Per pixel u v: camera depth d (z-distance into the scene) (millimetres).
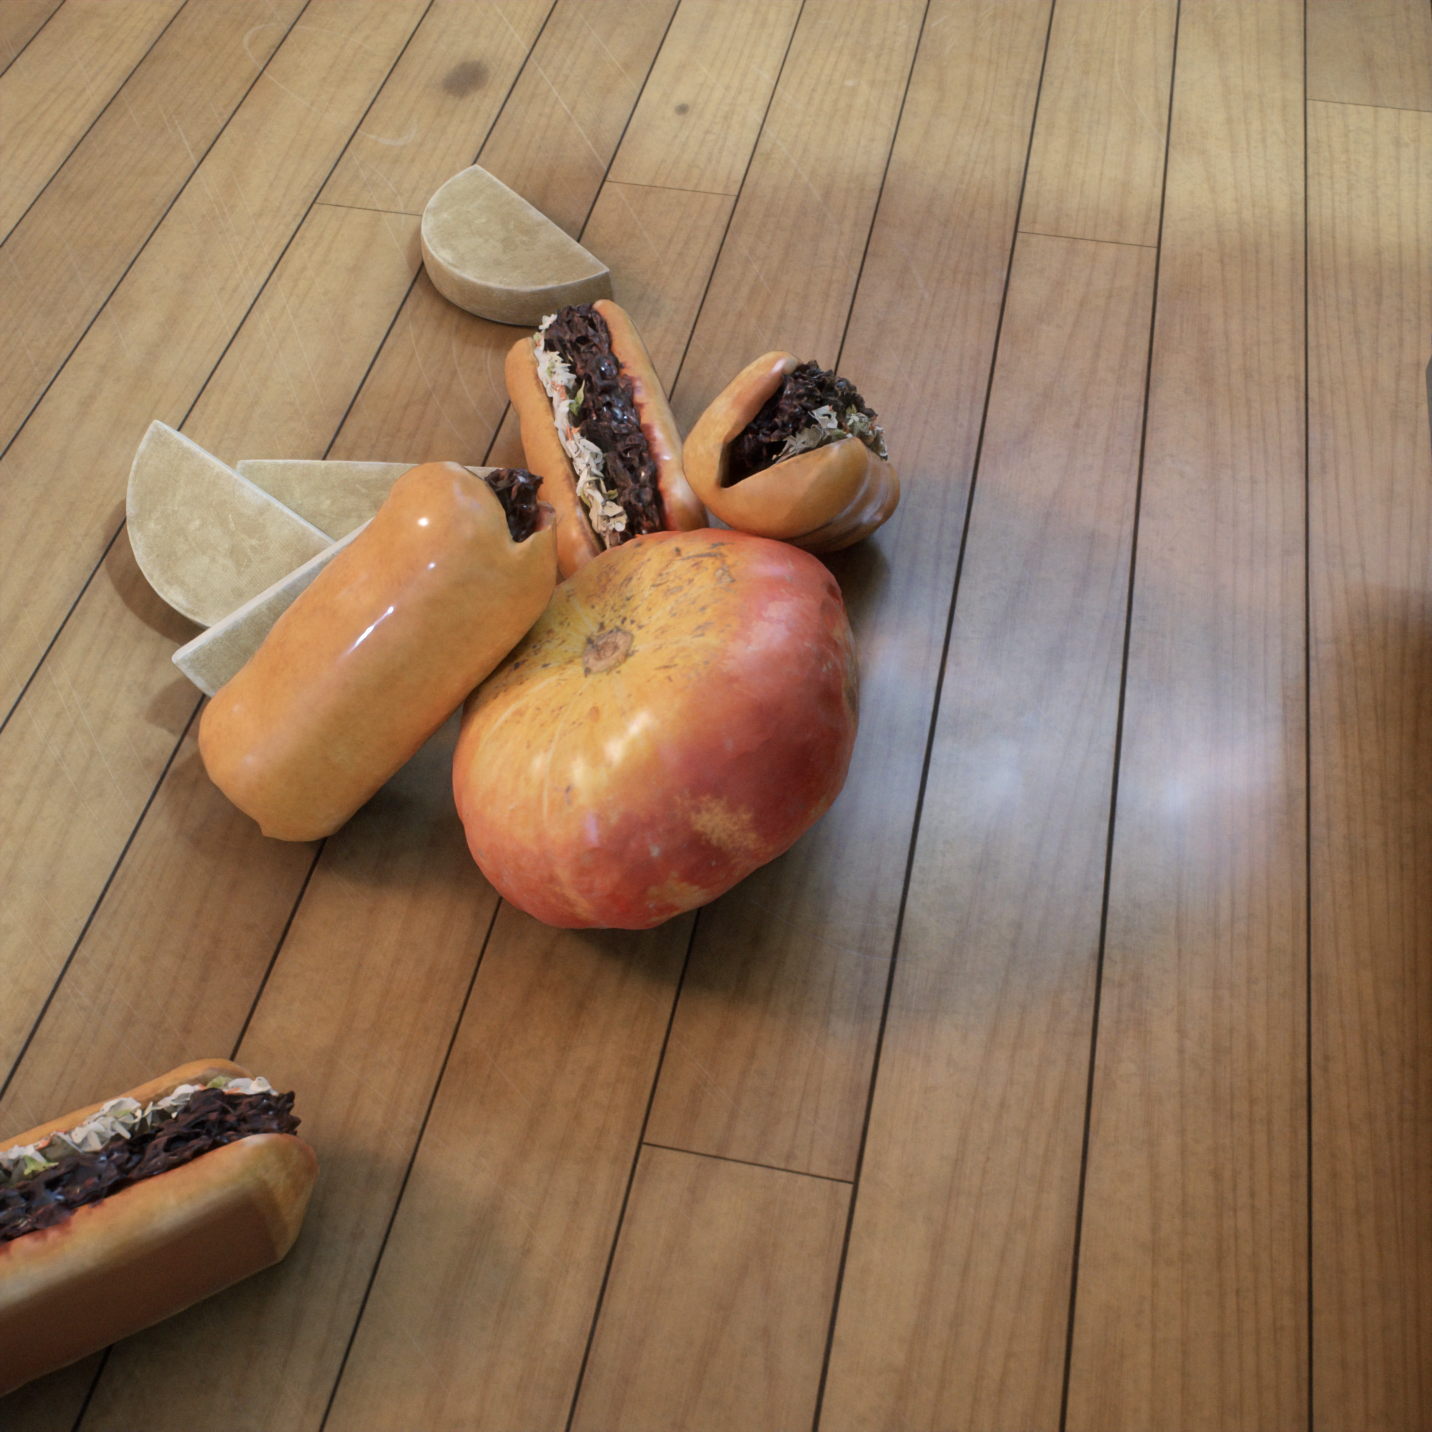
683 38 1221
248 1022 738
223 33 1232
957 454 952
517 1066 723
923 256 1063
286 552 847
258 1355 650
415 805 808
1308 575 893
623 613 735
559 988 746
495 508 718
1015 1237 675
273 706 738
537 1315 658
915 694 846
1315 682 848
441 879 782
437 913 771
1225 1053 723
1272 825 795
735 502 757
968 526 917
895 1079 718
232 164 1132
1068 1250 671
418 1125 707
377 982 749
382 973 752
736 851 691
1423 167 1115
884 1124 705
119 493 940
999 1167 693
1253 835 792
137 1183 616
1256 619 874
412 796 811
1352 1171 690
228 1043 731
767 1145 700
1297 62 1193
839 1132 703
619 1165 695
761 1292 663
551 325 917
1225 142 1135
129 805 810
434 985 748
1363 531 912
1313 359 999
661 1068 722
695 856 683
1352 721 833
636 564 751
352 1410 637
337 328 1026
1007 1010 737
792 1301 660
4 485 945
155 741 833
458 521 706
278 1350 651
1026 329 1018
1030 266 1055
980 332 1017
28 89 1190
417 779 817
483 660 731
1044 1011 737
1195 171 1115
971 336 1015
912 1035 730
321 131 1154
